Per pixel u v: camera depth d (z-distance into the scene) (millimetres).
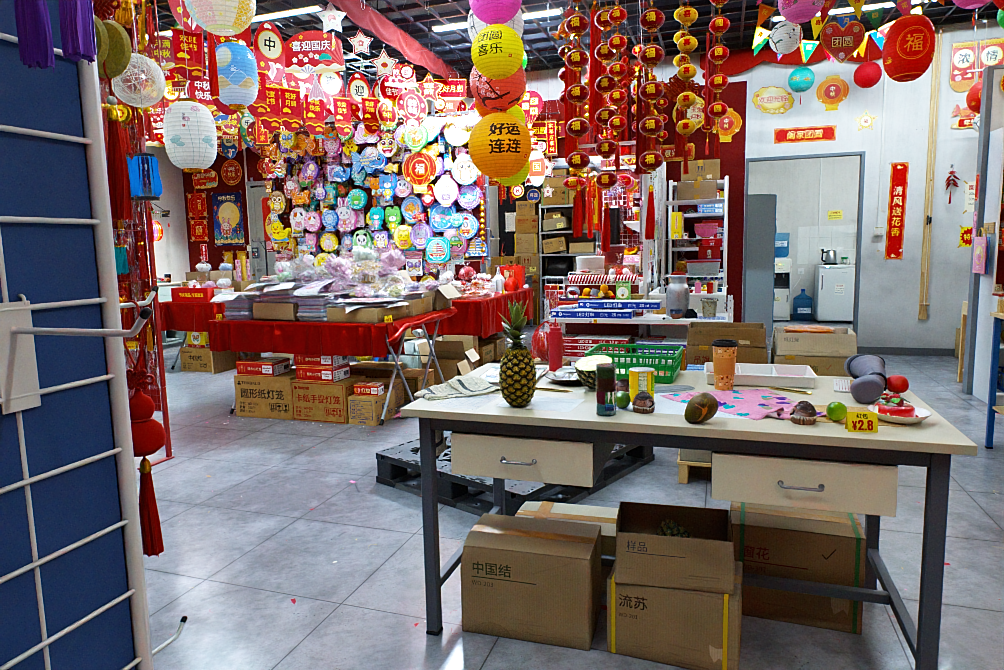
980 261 4913
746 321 8517
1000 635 2074
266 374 4942
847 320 9624
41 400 393
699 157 7402
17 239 378
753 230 8356
